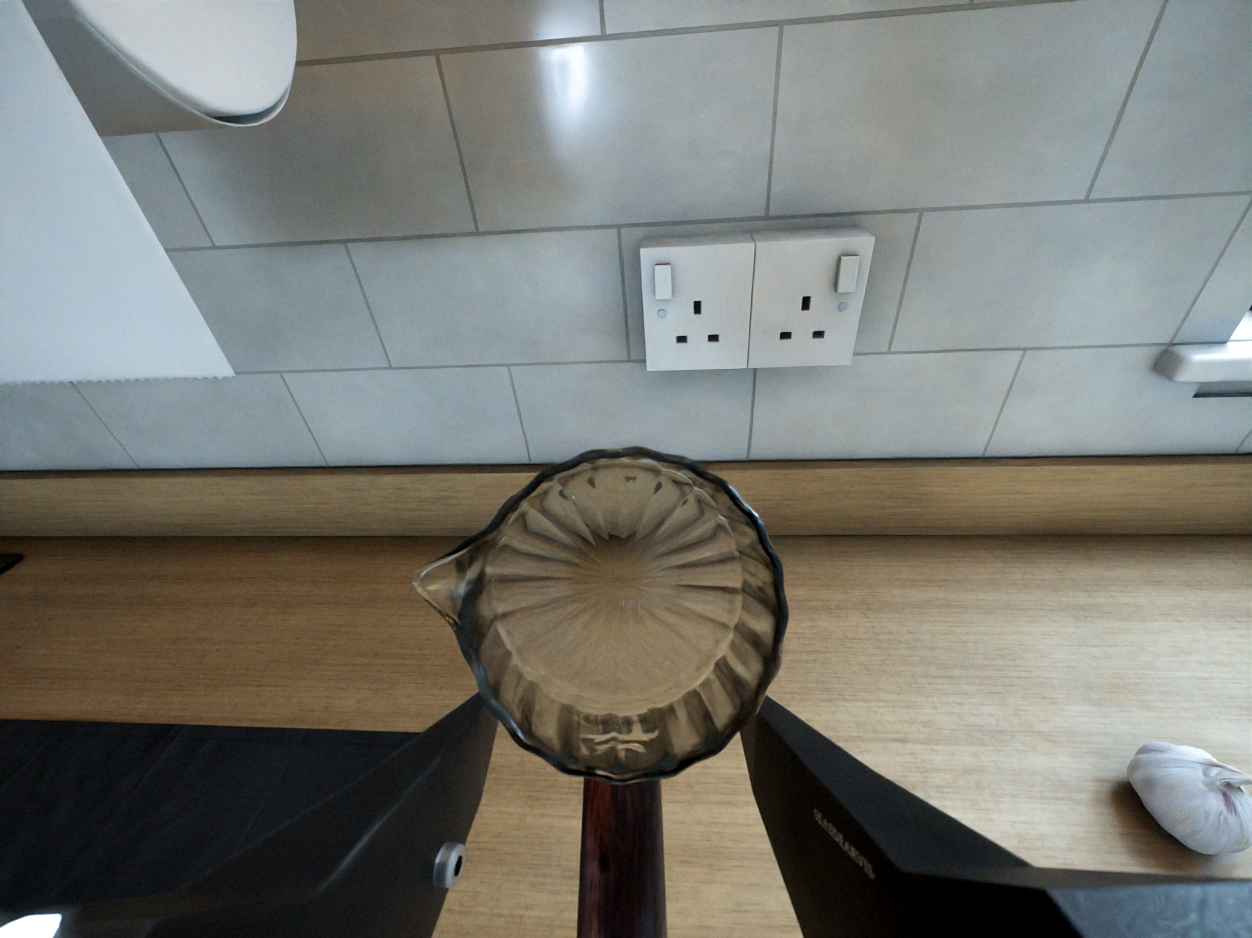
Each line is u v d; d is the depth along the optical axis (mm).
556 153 324
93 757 351
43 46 104
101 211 123
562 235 353
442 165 332
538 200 341
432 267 371
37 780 340
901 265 351
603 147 321
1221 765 265
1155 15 270
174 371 148
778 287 331
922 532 473
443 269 371
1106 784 302
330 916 58
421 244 362
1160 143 302
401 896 73
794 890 86
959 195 324
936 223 334
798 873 84
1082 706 339
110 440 485
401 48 298
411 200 345
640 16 283
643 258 326
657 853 94
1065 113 297
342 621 435
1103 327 367
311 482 482
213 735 358
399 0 285
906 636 390
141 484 497
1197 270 341
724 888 273
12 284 135
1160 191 316
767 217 338
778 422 429
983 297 360
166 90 130
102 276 132
